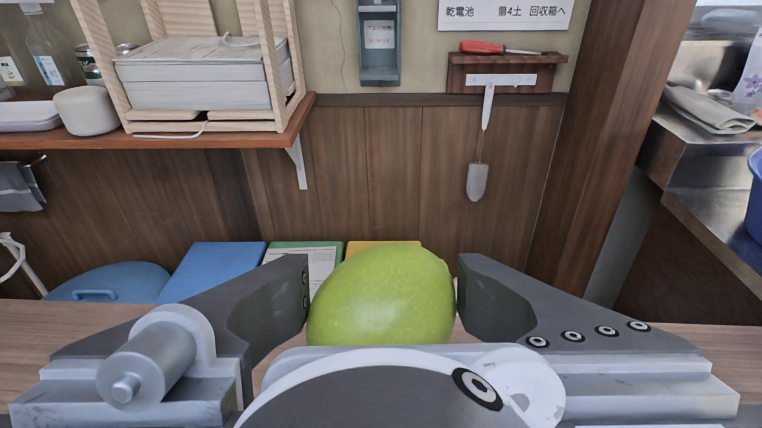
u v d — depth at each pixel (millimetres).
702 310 756
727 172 835
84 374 83
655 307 893
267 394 60
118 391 67
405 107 1074
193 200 1247
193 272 1143
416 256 159
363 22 949
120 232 1319
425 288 149
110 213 1275
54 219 1288
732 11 931
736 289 680
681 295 812
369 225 1304
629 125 873
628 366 86
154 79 772
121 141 791
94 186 1216
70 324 601
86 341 92
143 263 1288
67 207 1261
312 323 151
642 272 940
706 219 765
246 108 802
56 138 799
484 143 1136
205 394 78
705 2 2226
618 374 85
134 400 70
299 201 1249
